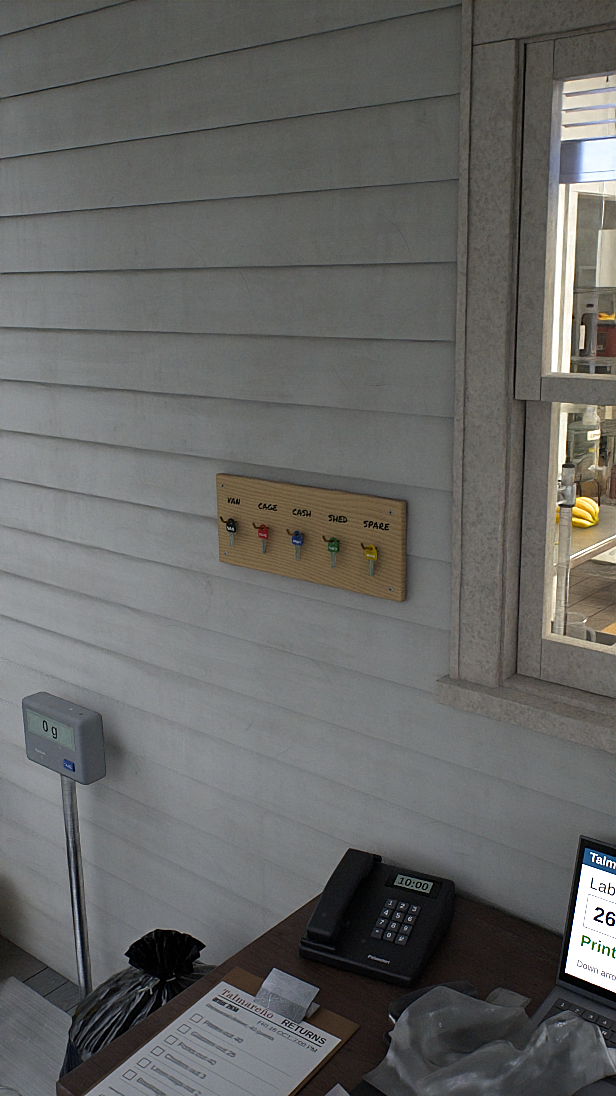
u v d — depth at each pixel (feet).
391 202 5.237
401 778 5.983
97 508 7.303
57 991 8.767
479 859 5.744
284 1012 4.898
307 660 6.294
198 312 6.248
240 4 5.579
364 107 5.226
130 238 6.504
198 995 5.057
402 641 5.776
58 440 7.440
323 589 6.057
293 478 6.056
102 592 7.436
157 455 6.785
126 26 6.156
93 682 7.742
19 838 8.957
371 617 5.896
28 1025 7.998
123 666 7.490
